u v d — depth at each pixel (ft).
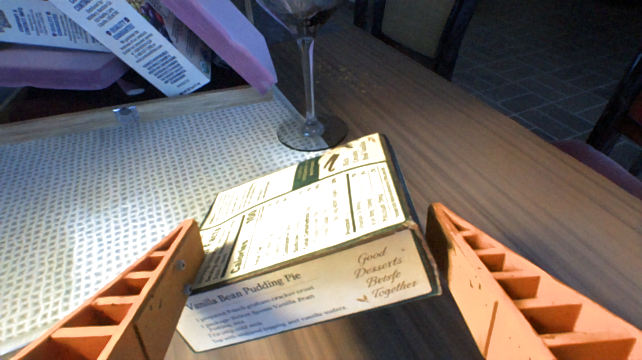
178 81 1.393
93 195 1.097
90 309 0.328
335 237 0.410
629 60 7.180
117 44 1.225
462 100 1.434
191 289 0.424
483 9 10.130
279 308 0.442
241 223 0.542
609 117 2.496
